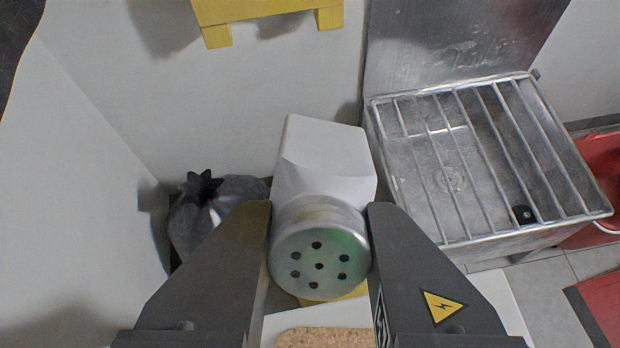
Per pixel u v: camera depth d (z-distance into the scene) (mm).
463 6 834
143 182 1122
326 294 152
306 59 903
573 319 1164
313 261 144
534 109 1060
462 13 851
